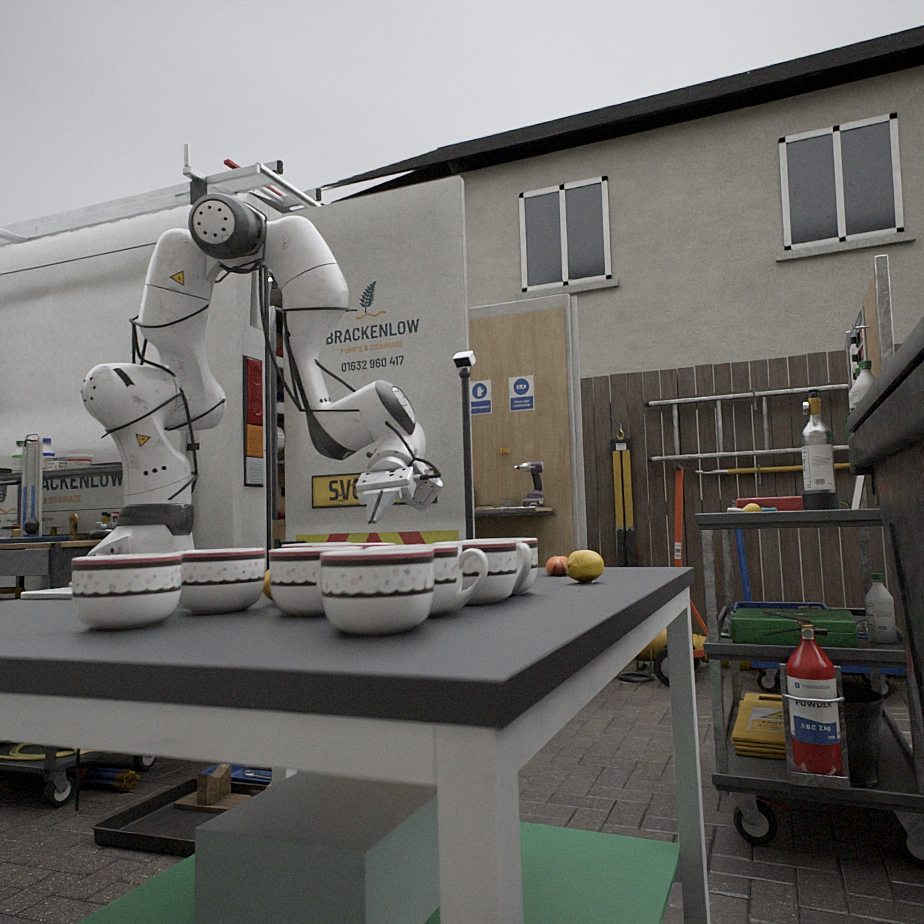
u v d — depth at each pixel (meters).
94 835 2.175
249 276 3.037
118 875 1.976
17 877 1.997
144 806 2.355
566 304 4.258
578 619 0.762
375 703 0.513
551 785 2.510
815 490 2.016
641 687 3.931
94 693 0.611
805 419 4.327
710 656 2.037
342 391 2.927
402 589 0.681
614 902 1.277
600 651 0.733
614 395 4.751
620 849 1.476
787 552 4.319
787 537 4.324
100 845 2.170
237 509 2.883
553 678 0.583
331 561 0.690
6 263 3.507
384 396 1.295
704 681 4.039
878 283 1.948
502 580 0.920
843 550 4.213
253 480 2.950
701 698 3.662
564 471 4.191
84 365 3.235
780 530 4.340
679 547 4.077
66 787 2.501
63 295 3.339
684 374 4.598
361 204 2.940
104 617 0.788
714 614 2.045
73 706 0.632
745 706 2.603
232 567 0.917
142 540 1.280
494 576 0.914
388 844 1.134
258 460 2.989
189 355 1.333
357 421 1.303
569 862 1.426
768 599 4.340
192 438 1.353
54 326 3.334
